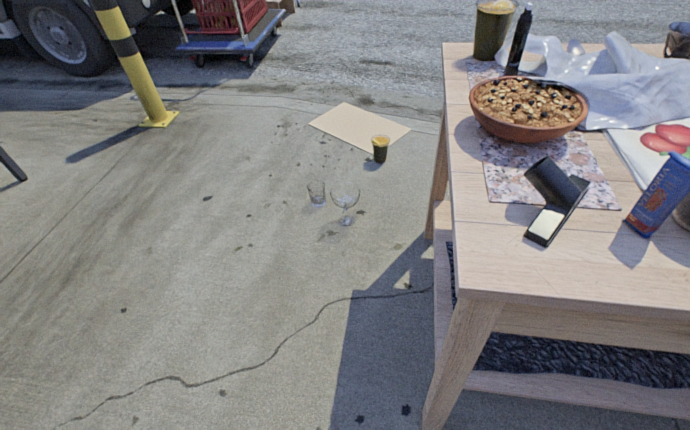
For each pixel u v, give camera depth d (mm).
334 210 1602
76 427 1029
